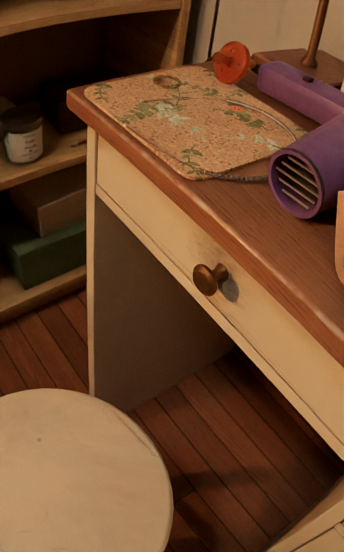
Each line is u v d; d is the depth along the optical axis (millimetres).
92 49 1058
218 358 1147
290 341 357
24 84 1018
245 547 853
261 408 1071
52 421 543
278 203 358
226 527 881
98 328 735
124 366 874
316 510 531
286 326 355
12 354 1101
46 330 1157
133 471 513
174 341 931
